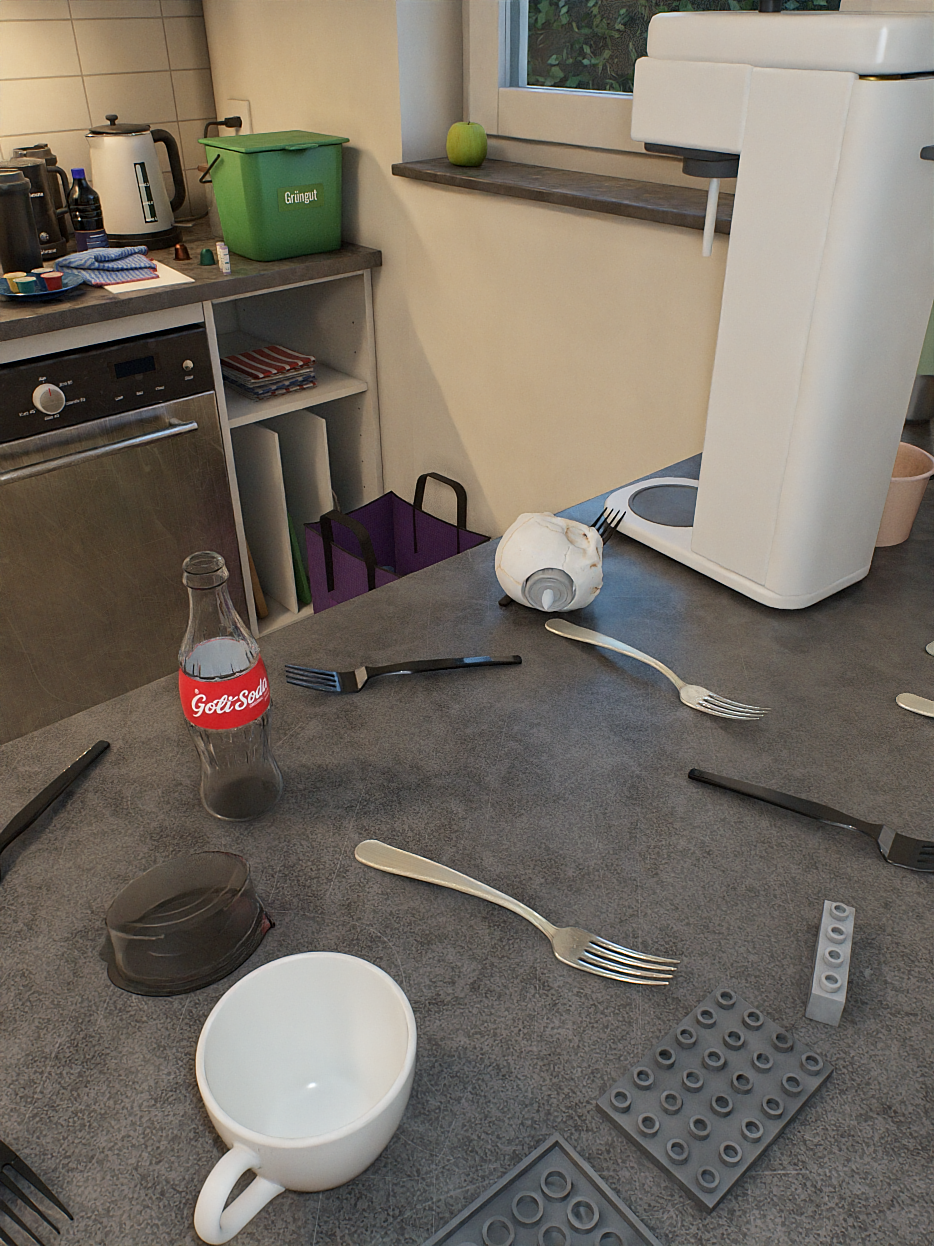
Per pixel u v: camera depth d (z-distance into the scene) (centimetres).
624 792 63.8
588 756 66.8
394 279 200.7
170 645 209.0
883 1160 43.5
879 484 79.8
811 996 48.8
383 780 65.0
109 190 197.1
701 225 139.1
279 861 59.0
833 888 56.7
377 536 223.8
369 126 189.7
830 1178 42.9
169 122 222.4
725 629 79.9
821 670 75.0
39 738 69.1
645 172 164.2
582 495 181.5
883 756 66.5
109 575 193.1
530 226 167.6
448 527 210.4
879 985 51.2
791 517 77.1
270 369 206.5
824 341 69.7
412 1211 41.9
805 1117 45.2
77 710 200.5
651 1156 43.4
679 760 66.4
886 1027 49.1
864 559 83.7
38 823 61.9
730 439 79.4
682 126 73.1
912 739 67.9
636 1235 40.5
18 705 191.5
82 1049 48.6
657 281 151.9
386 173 190.9
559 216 162.0
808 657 76.4
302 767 66.2
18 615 184.1
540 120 174.4
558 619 81.0
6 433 169.1
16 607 183.2
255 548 235.8
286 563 226.0
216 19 215.3
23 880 57.9
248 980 43.4
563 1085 46.7
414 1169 43.4
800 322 70.8
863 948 53.2
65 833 61.2
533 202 165.2
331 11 186.2
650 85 74.2
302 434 223.5
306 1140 37.2
